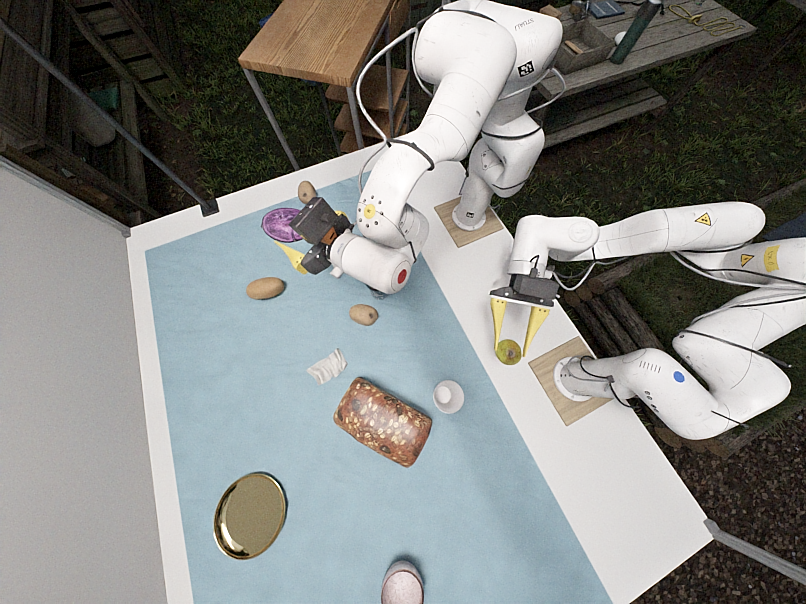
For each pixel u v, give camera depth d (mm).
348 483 679
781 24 2910
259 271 887
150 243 923
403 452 600
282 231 537
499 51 327
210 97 2415
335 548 632
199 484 675
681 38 1550
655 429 1468
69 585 467
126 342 768
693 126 2326
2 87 1034
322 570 618
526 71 408
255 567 618
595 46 1469
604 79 1426
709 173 2136
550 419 735
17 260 597
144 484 655
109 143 1768
